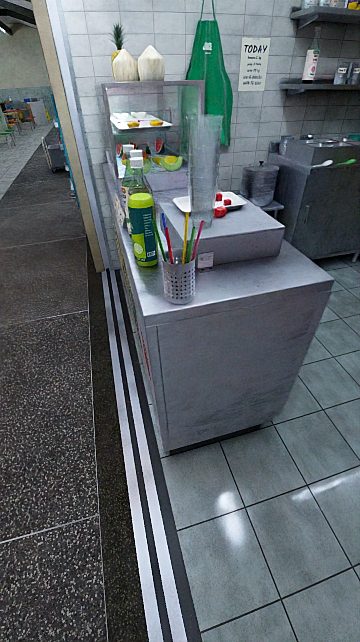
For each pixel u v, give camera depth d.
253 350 0.915
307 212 2.063
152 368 0.833
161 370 0.852
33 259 2.796
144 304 0.729
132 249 0.965
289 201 2.153
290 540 1.049
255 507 1.139
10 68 13.263
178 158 1.515
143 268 0.866
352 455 1.285
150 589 0.948
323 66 1.977
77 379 1.657
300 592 0.934
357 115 2.273
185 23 1.639
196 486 1.206
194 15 1.625
